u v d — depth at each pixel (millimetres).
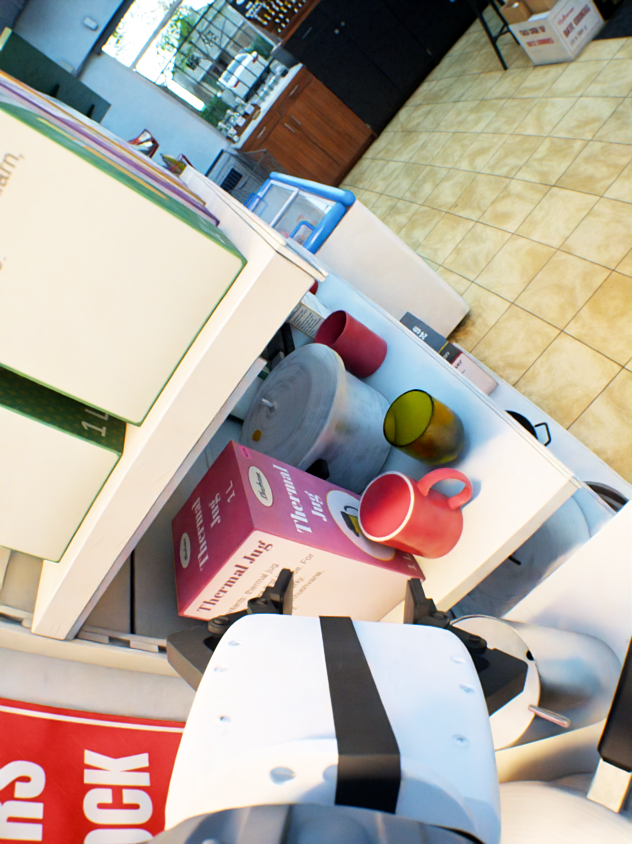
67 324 234
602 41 1933
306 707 119
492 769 100
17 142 178
